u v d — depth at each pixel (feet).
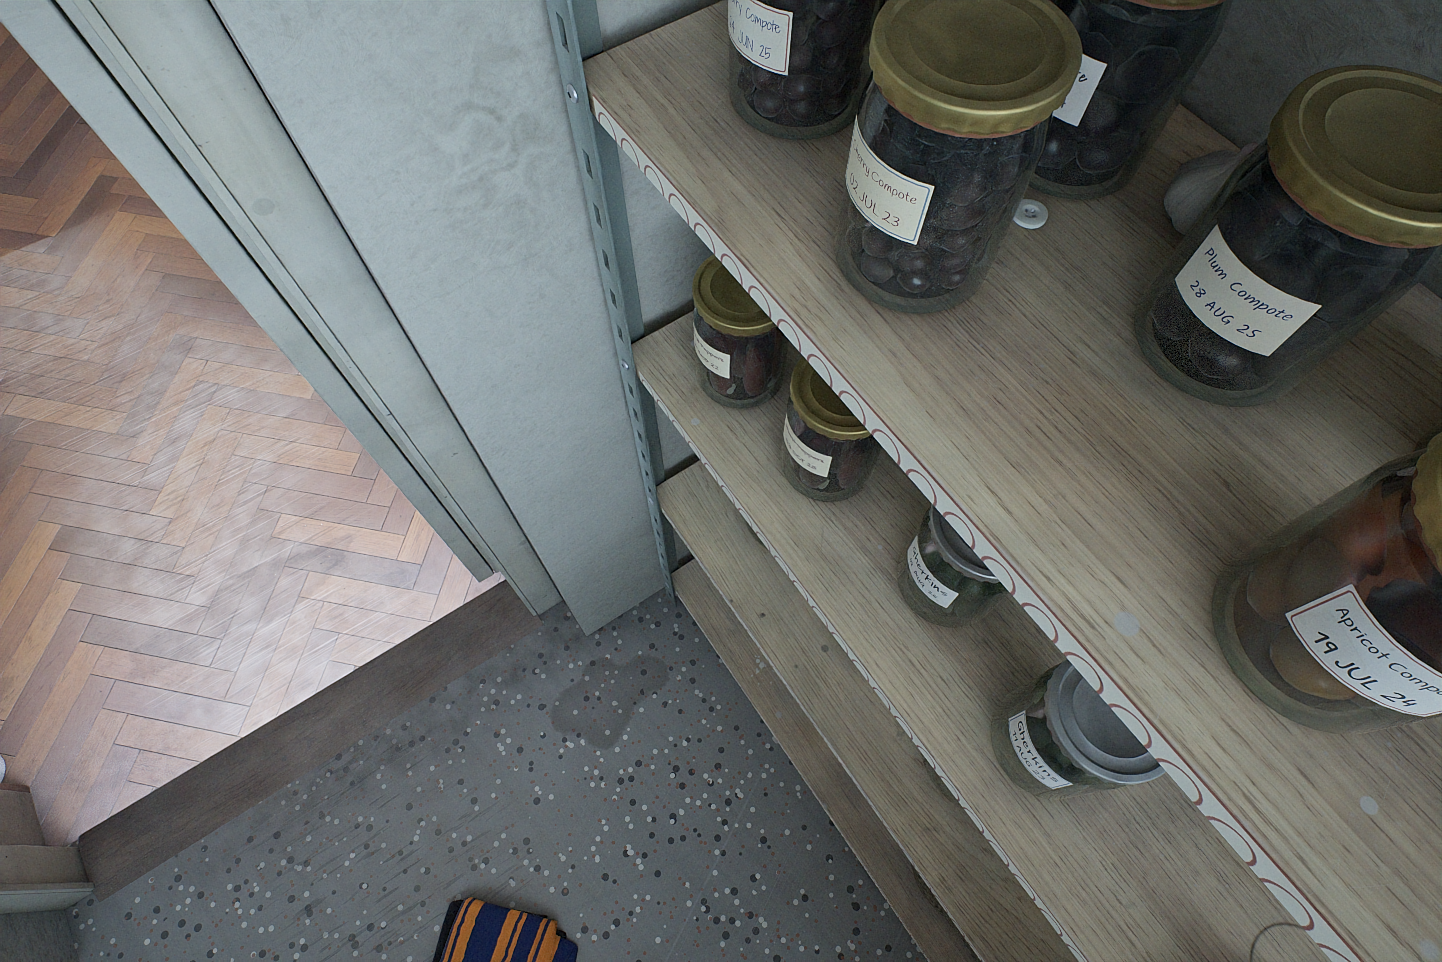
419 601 4.947
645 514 3.936
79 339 5.802
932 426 1.306
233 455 5.390
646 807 4.433
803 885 4.266
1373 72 1.053
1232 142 1.623
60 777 4.498
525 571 4.307
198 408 5.550
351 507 5.223
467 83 1.656
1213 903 1.907
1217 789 1.065
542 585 4.584
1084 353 1.369
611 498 3.573
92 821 4.399
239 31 1.346
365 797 4.454
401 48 1.523
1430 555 0.807
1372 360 1.364
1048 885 1.923
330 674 4.751
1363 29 1.342
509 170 1.885
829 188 1.535
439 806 4.434
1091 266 1.452
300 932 4.167
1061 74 1.049
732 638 4.482
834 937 4.161
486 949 4.066
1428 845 1.035
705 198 1.523
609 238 2.035
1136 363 1.360
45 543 5.111
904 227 1.223
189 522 5.176
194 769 4.506
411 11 1.482
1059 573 1.196
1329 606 0.930
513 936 4.088
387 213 1.783
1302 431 1.303
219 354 5.746
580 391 2.774
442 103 1.658
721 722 4.633
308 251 2.062
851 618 2.210
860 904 4.228
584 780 4.494
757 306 2.153
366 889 4.255
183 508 5.219
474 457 3.207
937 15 1.108
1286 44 1.450
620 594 4.623
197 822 4.366
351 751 4.560
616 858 4.322
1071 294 1.424
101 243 6.195
